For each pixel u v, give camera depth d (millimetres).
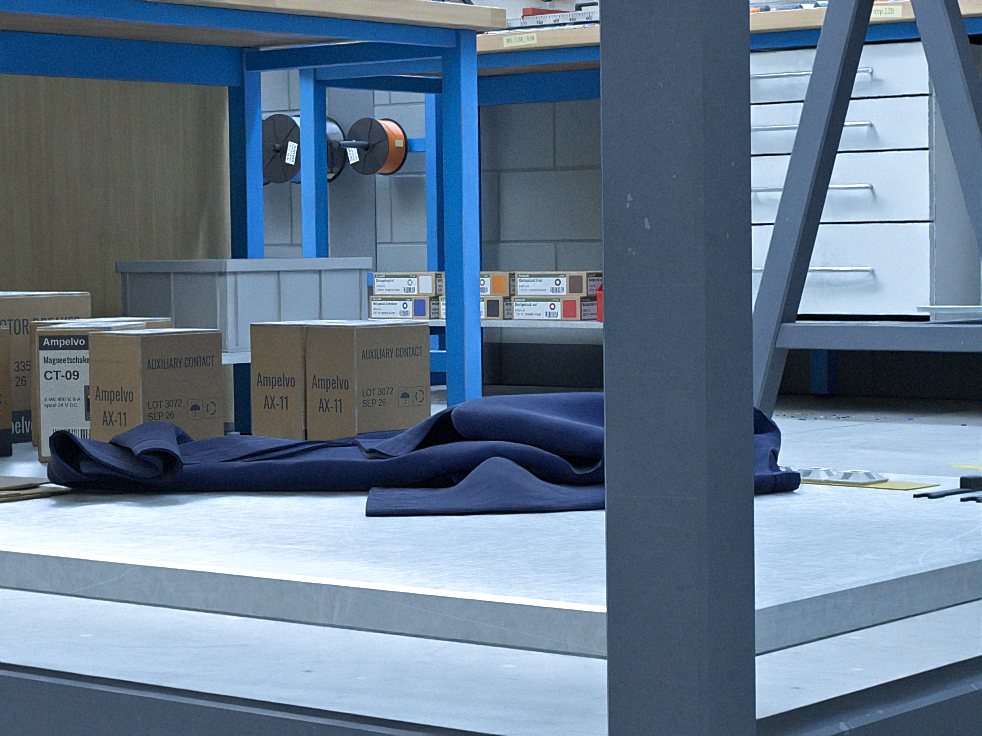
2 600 2841
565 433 1501
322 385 1726
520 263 6927
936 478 1545
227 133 5224
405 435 1564
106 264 4968
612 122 1001
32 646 2509
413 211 7166
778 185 5558
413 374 1746
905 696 1141
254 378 1773
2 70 4651
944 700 1147
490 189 6983
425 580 1110
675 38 980
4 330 1794
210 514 1395
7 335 1796
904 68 5344
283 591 1135
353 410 1707
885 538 1241
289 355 1751
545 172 6858
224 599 1160
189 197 5142
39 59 4720
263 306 4630
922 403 5988
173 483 1517
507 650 2445
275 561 1184
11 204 4777
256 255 5170
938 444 4800
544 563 1163
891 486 1492
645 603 1001
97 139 4943
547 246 6865
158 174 5073
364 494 1495
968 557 1166
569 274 6151
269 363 1763
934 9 2794
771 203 5571
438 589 1080
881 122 5385
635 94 993
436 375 7033
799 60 5509
